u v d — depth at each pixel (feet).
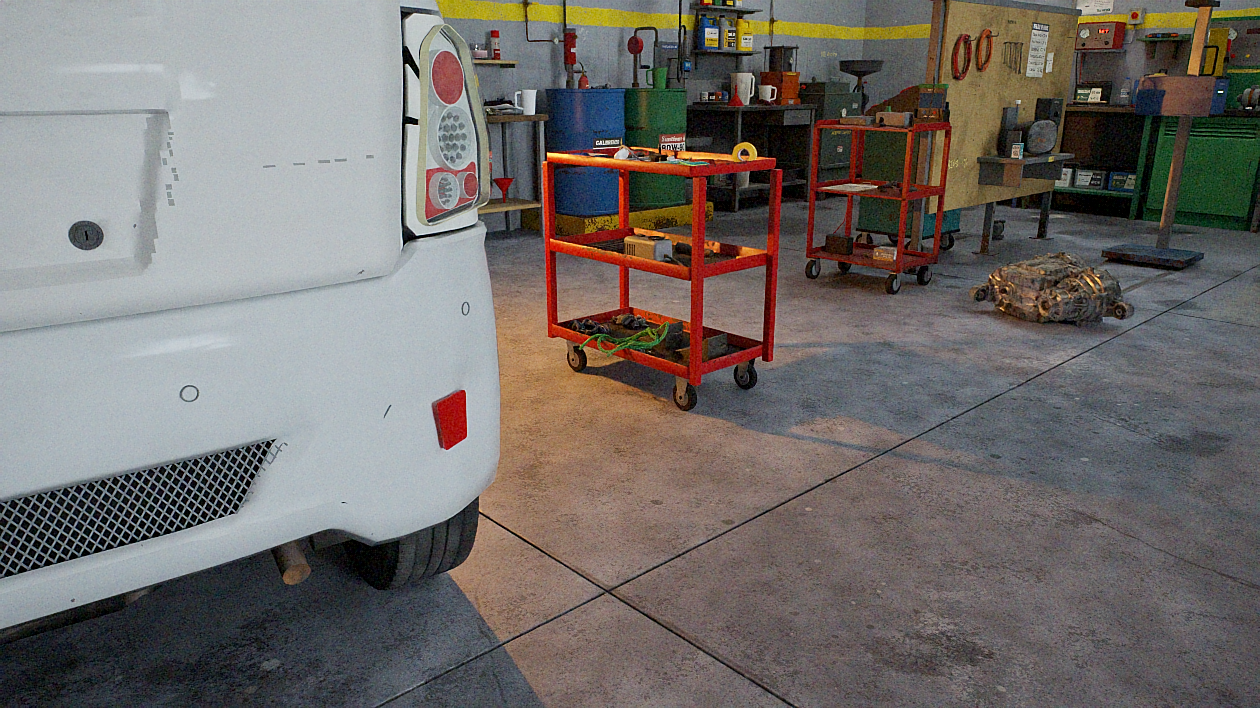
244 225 3.770
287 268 3.925
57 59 3.236
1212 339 12.687
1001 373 11.208
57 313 3.403
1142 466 8.506
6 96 3.167
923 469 8.438
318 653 5.724
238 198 3.732
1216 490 8.009
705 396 10.387
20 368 3.365
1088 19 25.121
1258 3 22.200
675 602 6.285
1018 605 6.251
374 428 4.335
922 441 9.094
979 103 17.057
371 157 4.111
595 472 8.370
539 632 5.943
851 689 5.388
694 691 5.369
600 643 5.827
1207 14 16.885
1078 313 13.142
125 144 3.513
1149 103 17.132
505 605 6.248
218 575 6.625
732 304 14.659
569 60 21.152
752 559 6.850
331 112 3.941
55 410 3.445
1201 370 11.328
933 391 10.558
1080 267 13.955
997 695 5.336
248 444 3.951
